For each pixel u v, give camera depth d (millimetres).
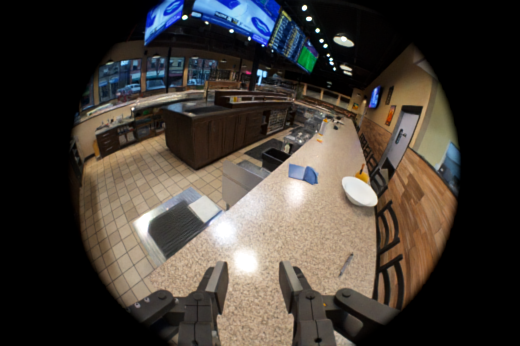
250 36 1659
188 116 1833
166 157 2608
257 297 326
